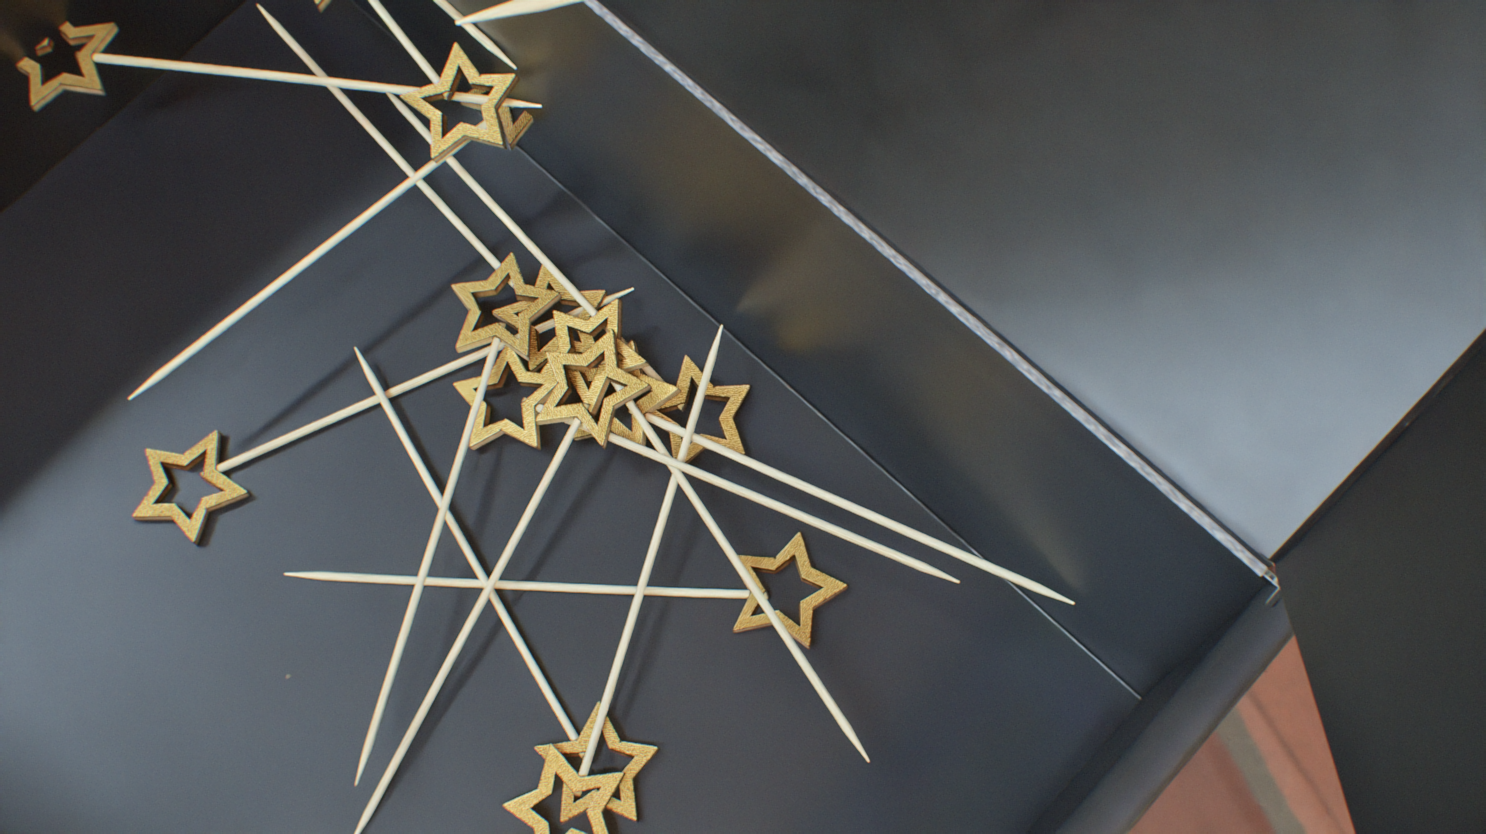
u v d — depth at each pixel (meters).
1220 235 0.273
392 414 0.437
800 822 0.410
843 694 0.420
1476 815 0.236
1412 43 0.229
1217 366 0.291
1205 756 0.416
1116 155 0.278
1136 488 0.328
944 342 0.346
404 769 0.414
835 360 0.404
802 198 0.346
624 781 0.410
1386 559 0.270
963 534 0.430
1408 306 0.255
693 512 0.435
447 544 0.432
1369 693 0.270
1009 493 0.383
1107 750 0.368
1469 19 0.221
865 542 0.406
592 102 0.397
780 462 0.439
